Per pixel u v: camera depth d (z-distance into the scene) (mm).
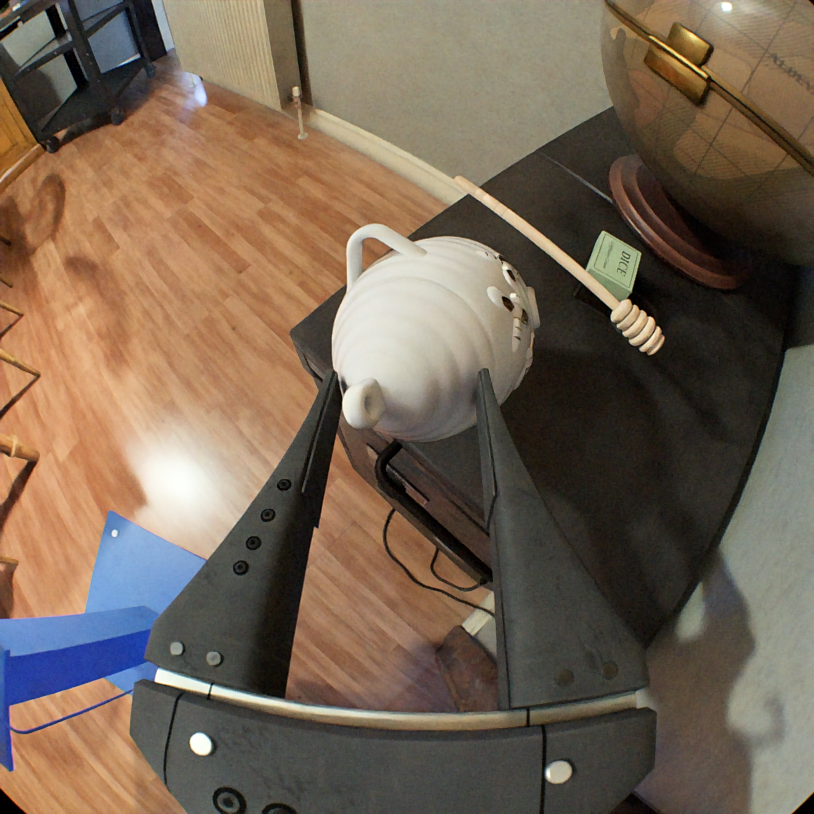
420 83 965
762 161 186
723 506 314
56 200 1336
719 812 91
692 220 395
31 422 974
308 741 65
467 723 80
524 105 819
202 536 914
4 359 861
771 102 144
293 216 1263
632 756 58
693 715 187
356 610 879
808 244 215
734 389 358
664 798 136
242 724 67
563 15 546
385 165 1357
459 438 328
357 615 875
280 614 102
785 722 108
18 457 846
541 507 119
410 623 874
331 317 360
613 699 79
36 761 538
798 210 192
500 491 126
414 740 66
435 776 59
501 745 64
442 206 1301
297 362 1083
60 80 1435
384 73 1009
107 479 940
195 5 978
